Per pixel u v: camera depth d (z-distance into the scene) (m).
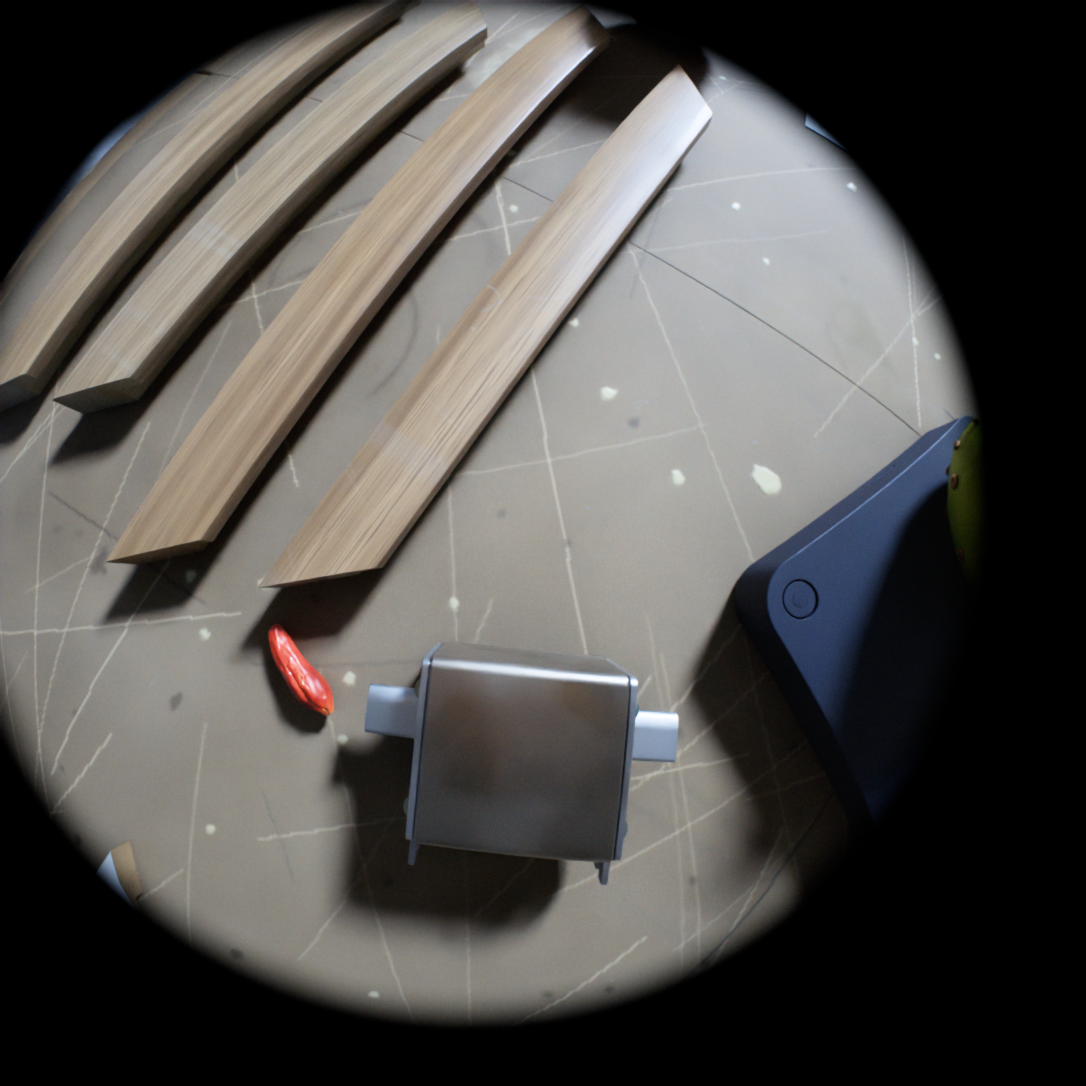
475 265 0.154
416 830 0.098
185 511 0.129
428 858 0.124
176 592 0.142
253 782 0.130
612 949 0.116
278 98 0.163
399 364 0.149
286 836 0.127
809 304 0.144
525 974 0.116
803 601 0.112
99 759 0.134
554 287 0.133
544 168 0.159
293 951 0.120
